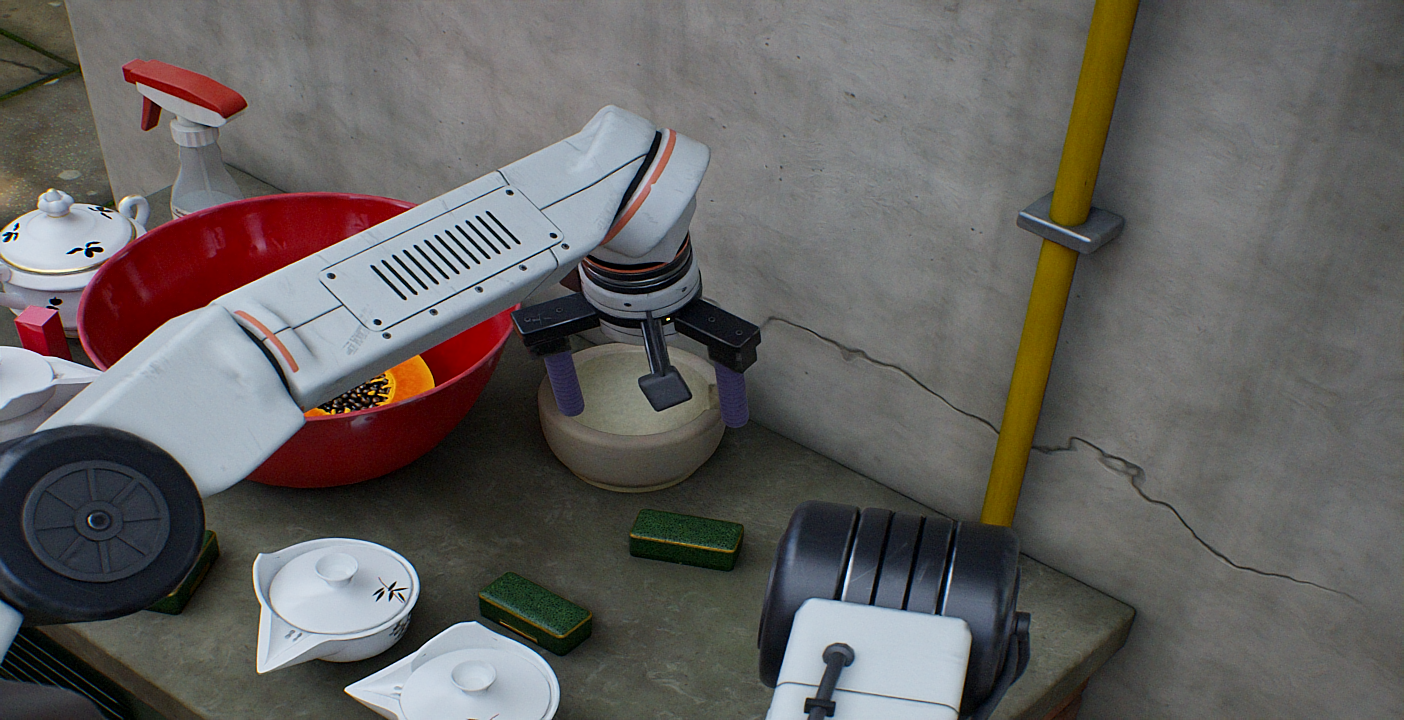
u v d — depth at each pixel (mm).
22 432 1423
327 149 1638
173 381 927
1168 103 1072
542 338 1232
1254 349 1144
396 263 1013
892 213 1263
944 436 1371
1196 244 1122
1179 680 1377
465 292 1023
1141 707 1424
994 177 1188
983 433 1343
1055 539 1366
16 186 3107
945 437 1371
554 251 1059
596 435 1372
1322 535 1203
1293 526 1214
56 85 3344
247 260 1486
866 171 1254
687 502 1422
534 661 1230
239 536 1384
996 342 1278
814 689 825
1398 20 953
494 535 1391
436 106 1502
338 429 1293
